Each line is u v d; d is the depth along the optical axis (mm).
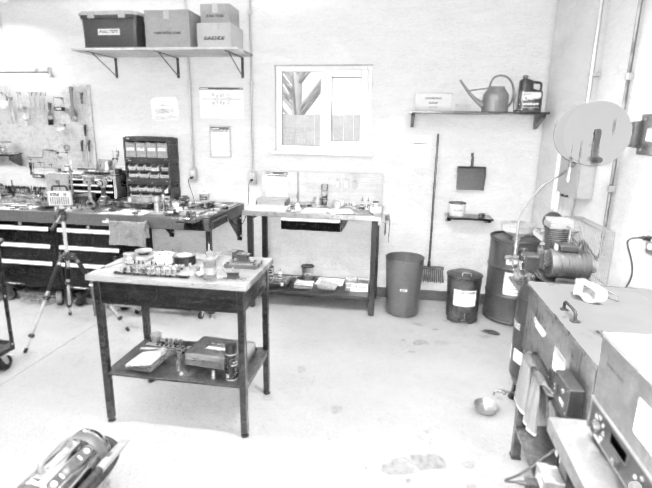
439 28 3958
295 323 3917
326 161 4362
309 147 4396
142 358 2596
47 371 3090
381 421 2623
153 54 4161
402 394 2894
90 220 3905
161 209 4085
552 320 1823
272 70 4247
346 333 3743
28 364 3175
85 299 4243
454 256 4383
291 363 3251
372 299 4051
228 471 2222
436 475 2220
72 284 4122
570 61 3422
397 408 2748
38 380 2980
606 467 1006
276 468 2247
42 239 4071
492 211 4237
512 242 3796
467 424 2610
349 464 2283
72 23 4429
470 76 4007
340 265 4575
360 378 3072
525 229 3743
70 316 3978
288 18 4124
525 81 3771
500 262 3901
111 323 3853
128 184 4515
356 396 2864
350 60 4126
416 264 3950
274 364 3233
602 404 1047
